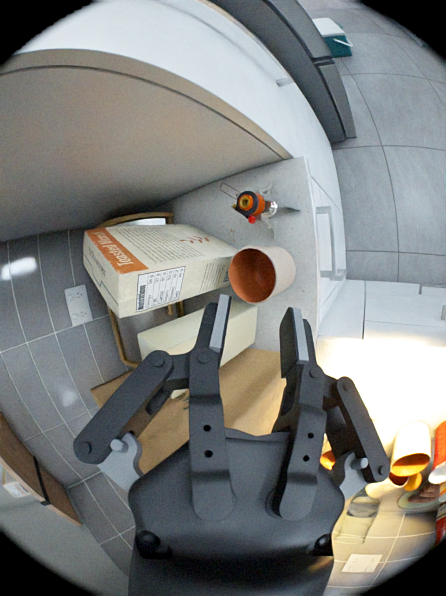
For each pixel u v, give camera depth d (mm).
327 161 559
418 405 203
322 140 536
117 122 125
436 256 630
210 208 386
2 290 312
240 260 309
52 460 363
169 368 77
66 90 53
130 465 51
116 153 184
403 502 173
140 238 282
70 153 142
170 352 225
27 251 369
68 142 121
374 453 53
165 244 287
